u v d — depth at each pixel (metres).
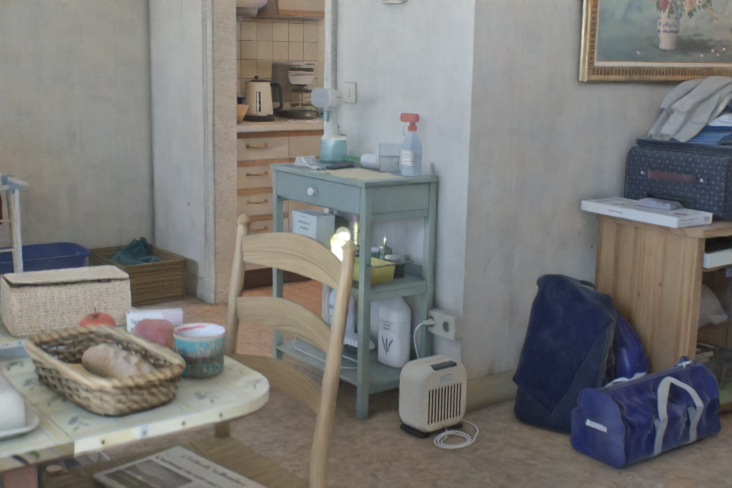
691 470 3.099
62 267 4.814
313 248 1.943
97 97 5.189
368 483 2.959
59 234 5.187
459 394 3.374
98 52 5.152
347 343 3.584
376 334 3.917
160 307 4.921
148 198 5.460
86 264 5.305
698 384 3.346
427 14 3.479
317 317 1.918
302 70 5.503
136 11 5.239
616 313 3.466
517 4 3.401
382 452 3.191
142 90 5.333
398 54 3.631
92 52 5.132
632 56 3.783
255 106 5.257
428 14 3.475
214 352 1.600
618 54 3.732
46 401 1.485
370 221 3.348
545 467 3.099
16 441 1.332
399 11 3.601
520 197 3.569
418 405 3.283
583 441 3.202
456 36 3.371
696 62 4.022
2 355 1.679
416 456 3.164
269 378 2.051
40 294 1.810
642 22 3.785
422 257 3.637
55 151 5.101
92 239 5.302
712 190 3.560
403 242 3.719
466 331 3.516
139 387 1.427
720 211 3.548
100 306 1.866
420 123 3.570
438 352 3.618
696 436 3.290
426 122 3.542
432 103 3.506
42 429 1.376
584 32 3.594
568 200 3.730
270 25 5.730
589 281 3.885
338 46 3.928
